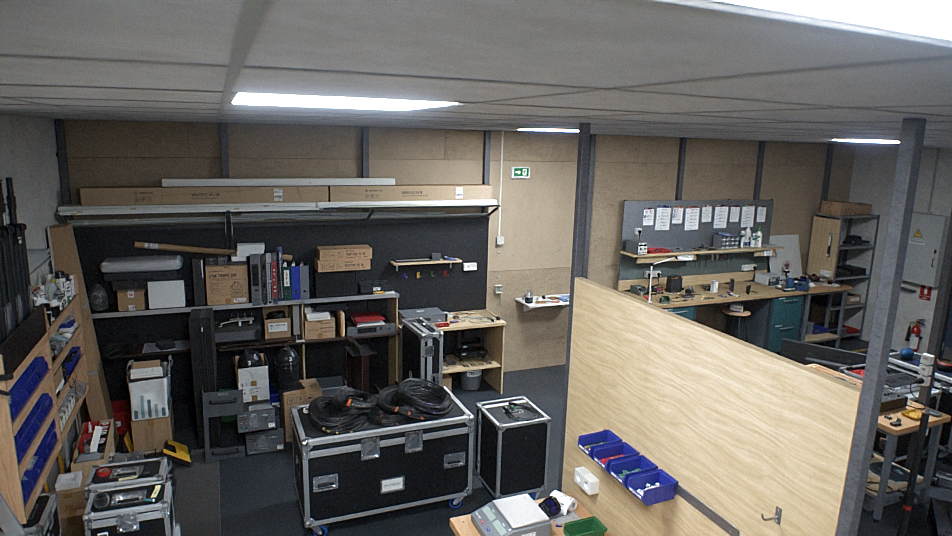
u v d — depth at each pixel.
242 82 1.126
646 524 2.634
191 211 5.346
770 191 8.357
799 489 1.904
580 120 2.735
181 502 4.519
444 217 6.658
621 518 2.804
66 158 5.210
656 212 7.587
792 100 1.168
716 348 2.209
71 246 4.834
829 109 1.381
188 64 0.815
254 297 5.688
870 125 2.125
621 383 2.756
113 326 5.569
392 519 4.421
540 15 0.456
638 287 7.384
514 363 7.344
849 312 9.061
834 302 8.637
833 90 0.939
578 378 3.092
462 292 6.824
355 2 0.426
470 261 6.788
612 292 2.789
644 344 2.591
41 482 3.554
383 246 6.385
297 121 4.513
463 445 4.431
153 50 0.695
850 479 1.740
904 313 8.296
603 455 2.707
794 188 8.517
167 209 5.274
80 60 0.780
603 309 2.858
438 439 4.343
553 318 7.428
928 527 4.406
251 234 5.873
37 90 1.426
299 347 6.217
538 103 1.566
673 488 2.431
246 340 5.688
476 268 6.778
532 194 7.002
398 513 4.495
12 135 4.016
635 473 2.500
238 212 5.864
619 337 2.753
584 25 0.490
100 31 0.565
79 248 5.346
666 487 2.409
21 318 3.558
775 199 8.420
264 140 5.827
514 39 0.571
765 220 8.299
